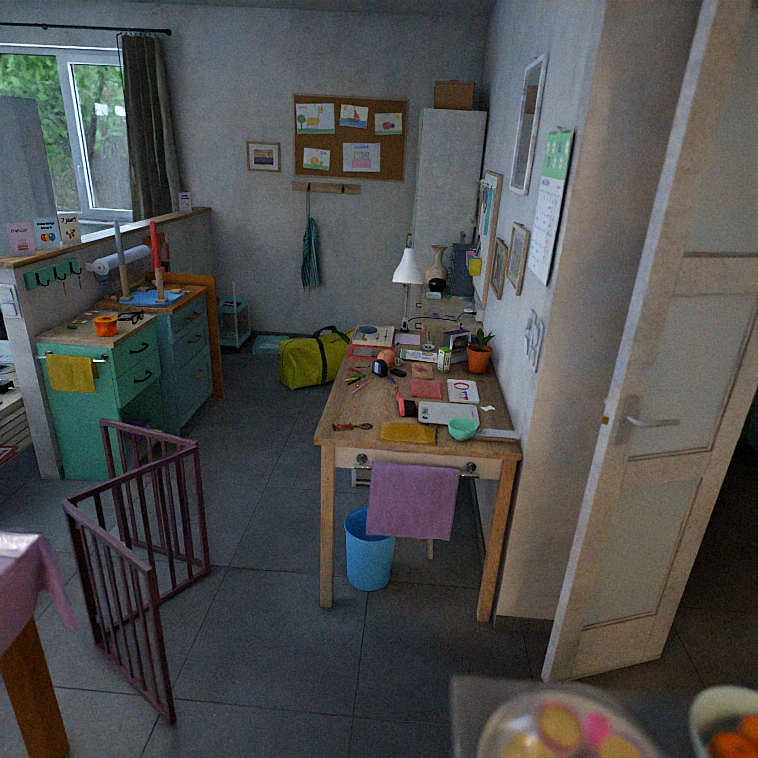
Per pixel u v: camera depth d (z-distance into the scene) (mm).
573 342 1607
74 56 4257
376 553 2128
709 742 734
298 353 3944
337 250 4624
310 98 4169
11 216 3198
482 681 846
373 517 1863
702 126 1167
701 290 1346
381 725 1705
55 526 2484
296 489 2841
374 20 3946
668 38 1294
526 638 2039
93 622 1863
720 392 1534
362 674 1866
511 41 2712
